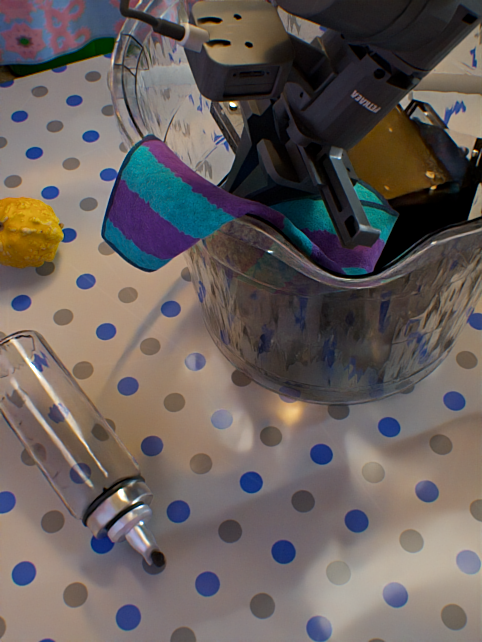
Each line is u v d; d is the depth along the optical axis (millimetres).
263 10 444
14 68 2084
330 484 663
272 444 684
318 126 480
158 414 702
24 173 862
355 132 485
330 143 488
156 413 702
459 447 679
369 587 617
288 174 491
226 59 419
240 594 616
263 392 712
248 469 672
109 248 804
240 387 715
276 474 669
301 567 627
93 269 790
